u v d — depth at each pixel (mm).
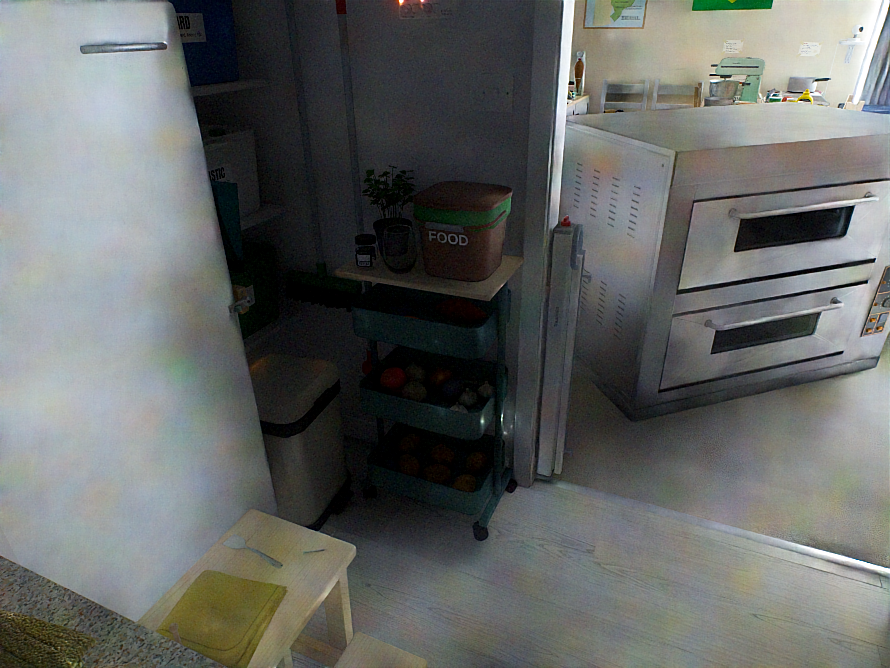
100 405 1038
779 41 4745
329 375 1695
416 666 1130
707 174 1807
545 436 1830
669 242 1894
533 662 1392
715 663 1383
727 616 1491
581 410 2289
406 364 1872
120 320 1045
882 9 4385
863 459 2011
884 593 1543
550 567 1633
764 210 1950
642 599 1538
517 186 1492
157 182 1065
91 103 928
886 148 1983
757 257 2034
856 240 2146
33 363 916
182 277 1156
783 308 2189
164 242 1102
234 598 970
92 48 882
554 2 1264
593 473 1969
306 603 972
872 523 1757
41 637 466
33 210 876
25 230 870
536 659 1398
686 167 1772
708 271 1994
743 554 1663
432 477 1763
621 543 1704
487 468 1851
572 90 4627
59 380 960
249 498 1474
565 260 1548
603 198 2162
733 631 1454
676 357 2131
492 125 1449
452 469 1850
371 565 1648
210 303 1236
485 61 1389
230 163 1602
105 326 1020
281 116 1685
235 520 1439
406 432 1997
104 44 930
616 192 2075
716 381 2263
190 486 1277
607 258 2200
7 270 857
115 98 963
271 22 1569
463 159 1519
